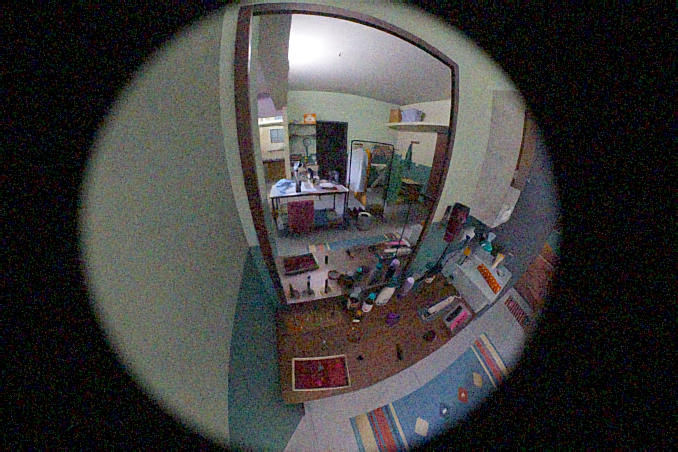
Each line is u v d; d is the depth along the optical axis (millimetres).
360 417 492
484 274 555
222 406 91
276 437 138
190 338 112
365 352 470
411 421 369
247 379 195
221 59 162
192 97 131
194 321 133
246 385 180
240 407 122
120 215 57
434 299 642
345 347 498
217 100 211
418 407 452
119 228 56
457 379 522
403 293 644
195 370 92
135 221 75
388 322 559
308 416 521
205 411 61
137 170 72
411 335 501
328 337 541
